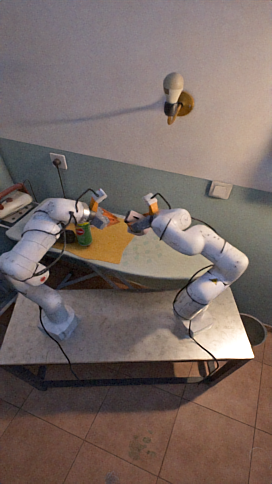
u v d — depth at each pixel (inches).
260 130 34.58
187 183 45.06
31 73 40.16
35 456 52.51
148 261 46.06
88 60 35.72
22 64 39.58
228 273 29.17
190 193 46.44
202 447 53.95
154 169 45.34
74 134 45.90
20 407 58.51
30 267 28.54
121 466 51.66
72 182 55.42
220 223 49.20
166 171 44.75
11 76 41.78
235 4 26.53
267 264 52.93
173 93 29.81
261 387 62.13
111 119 41.15
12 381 62.20
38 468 51.23
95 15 31.53
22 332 43.94
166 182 46.52
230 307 47.96
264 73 29.89
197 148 39.64
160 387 61.78
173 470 51.34
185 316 34.43
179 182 45.51
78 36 33.93
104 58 34.80
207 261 46.29
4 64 40.65
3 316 74.06
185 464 52.01
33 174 58.05
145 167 45.70
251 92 31.73
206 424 56.77
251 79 30.75
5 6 34.36
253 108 32.94
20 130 49.72
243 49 28.96
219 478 50.62
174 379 58.27
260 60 29.15
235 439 54.99
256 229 47.20
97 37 33.23
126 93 37.24
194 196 46.62
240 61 29.85
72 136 46.38
